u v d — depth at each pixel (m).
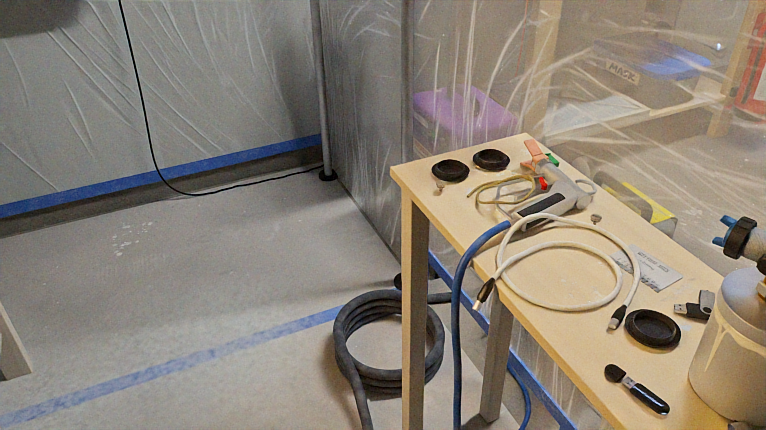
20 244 2.186
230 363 1.732
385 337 1.801
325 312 1.887
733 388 0.625
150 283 2.008
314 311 1.892
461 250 0.895
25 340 1.815
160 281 2.015
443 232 0.937
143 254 2.129
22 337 1.825
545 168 1.004
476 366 1.710
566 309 0.777
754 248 0.586
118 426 1.572
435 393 1.638
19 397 1.650
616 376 0.688
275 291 1.967
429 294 1.907
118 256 2.123
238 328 1.840
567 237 0.904
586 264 0.854
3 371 1.674
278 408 1.608
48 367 1.731
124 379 1.692
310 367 1.716
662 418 0.652
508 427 1.550
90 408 1.617
